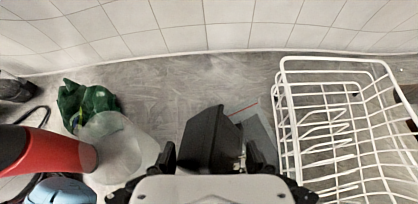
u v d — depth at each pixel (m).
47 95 0.458
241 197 0.097
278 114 0.406
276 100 0.409
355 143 0.345
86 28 0.342
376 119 0.383
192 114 0.416
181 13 0.345
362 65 0.444
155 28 0.379
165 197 0.096
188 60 0.467
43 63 0.436
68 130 0.392
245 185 0.106
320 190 0.337
